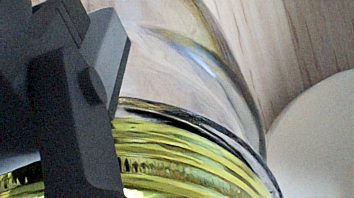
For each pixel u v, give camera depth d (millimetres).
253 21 287
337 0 292
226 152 140
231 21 285
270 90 290
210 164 133
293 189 244
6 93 91
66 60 96
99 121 99
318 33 292
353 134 227
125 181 121
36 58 97
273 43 289
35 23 117
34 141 96
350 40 294
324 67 293
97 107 100
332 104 246
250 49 287
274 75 290
